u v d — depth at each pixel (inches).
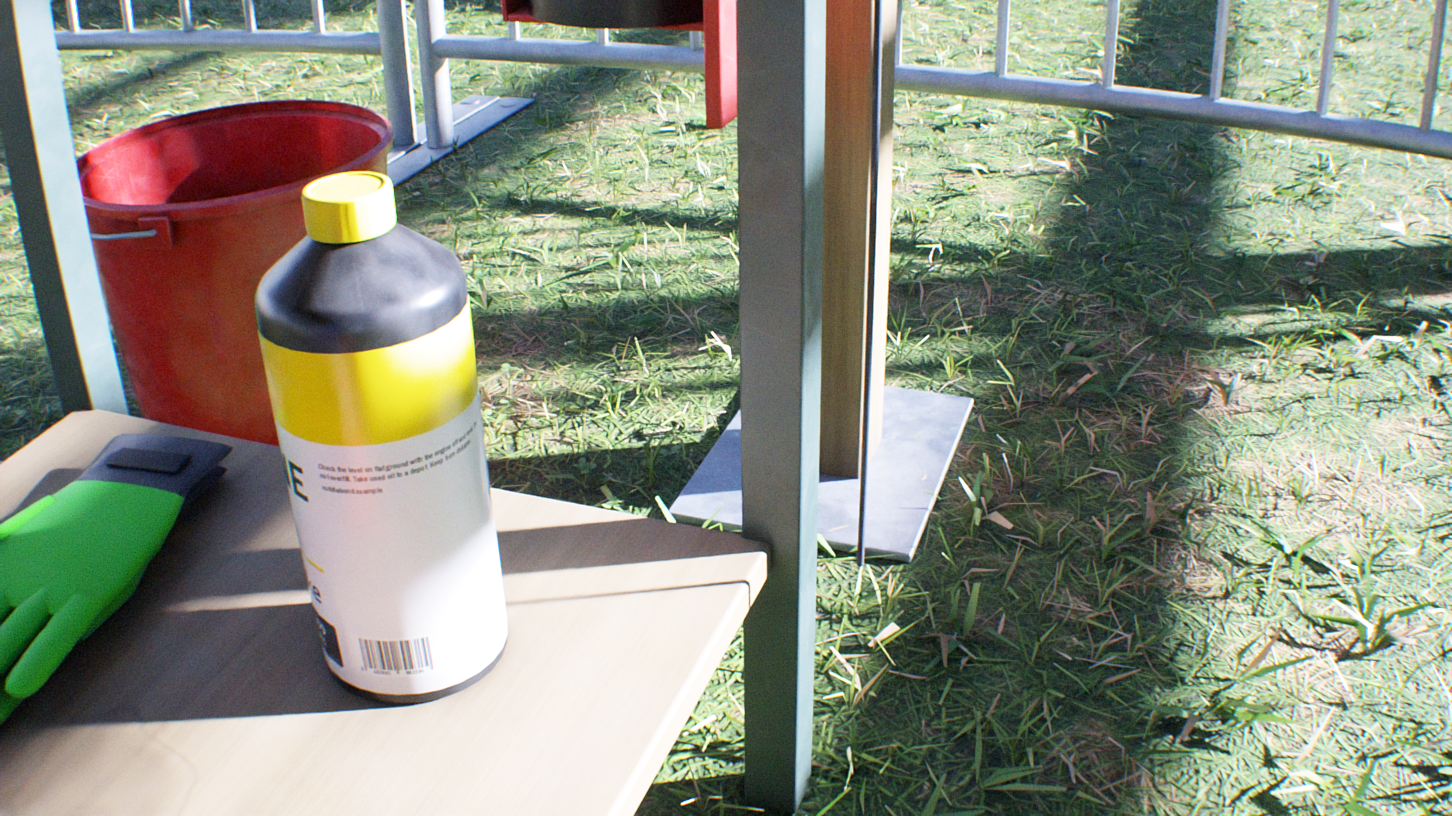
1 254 59.15
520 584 24.53
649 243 57.87
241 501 26.99
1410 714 30.65
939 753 30.48
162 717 21.09
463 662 21.59
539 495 40.43
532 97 78.43
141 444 27.41
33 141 27.29
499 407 45.26
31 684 20.51
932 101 76.77
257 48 70.56
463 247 57.87
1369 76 85.29
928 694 32.32
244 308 37.04
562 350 48.96
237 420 38.89
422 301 18.81
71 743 20.39
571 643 23.02
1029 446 42.60
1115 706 31.67
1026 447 42.55
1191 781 29.25
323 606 21.07
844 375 38.97
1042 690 32.31
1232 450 42.15
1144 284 53.75
